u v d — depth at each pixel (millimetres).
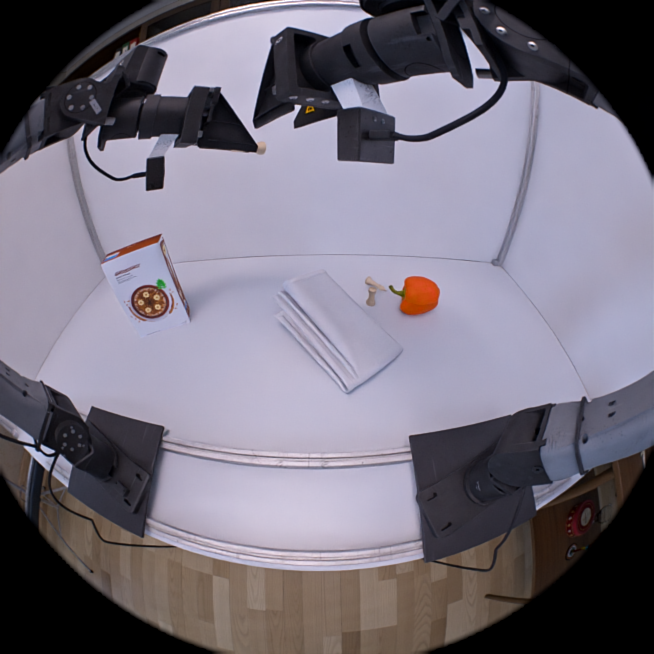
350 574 519
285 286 464
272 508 242
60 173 340
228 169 516
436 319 498
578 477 182
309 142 481
